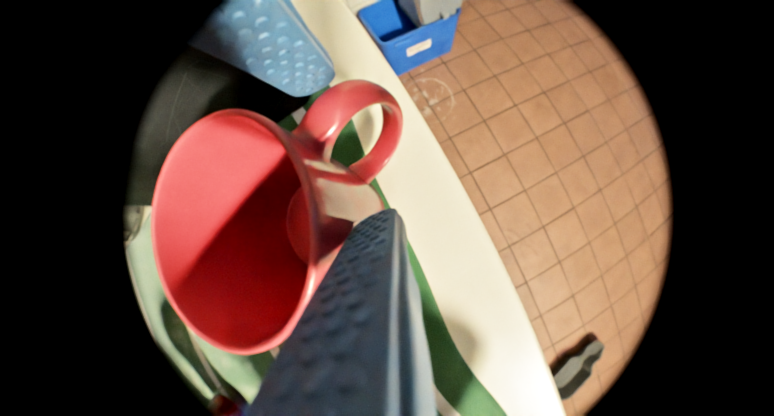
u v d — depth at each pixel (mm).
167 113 90
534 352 132
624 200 907
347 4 844
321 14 166
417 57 997
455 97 1046
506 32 1023
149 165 112
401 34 1089
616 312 885
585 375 839
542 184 975
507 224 990
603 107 937
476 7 1051
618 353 863
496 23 1032
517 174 993
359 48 159
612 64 929
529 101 997
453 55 1056
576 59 965
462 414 135
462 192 145
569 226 948
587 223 935
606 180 927
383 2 851
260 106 132
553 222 960
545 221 967
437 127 1051
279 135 53
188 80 82
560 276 943
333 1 166
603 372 870
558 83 977
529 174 985
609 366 865
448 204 145
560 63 978
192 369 170
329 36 163
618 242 905
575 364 898
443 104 1052
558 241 953
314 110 65
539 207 973
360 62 158
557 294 941
